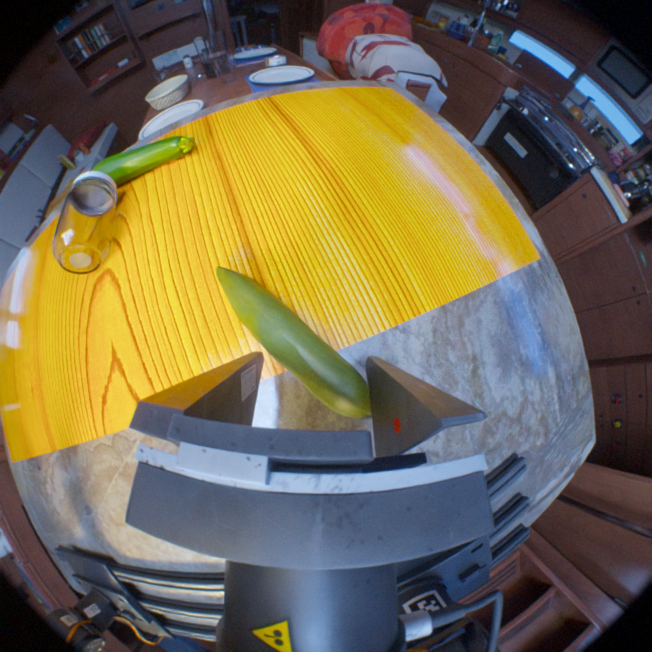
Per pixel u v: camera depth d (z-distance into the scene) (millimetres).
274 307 146
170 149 183
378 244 196
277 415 165
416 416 69
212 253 185
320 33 333
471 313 190
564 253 668
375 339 180
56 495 105
